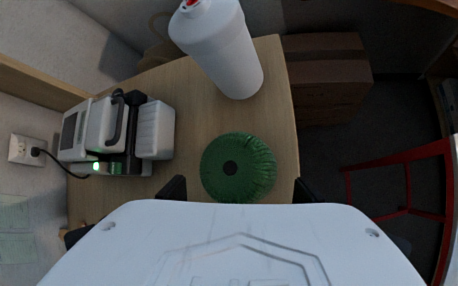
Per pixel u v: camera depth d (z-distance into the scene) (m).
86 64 0.494
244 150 0.159
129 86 0.353
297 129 1.065
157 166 0.282
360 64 0.500
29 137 0.288
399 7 0.345
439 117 0.588
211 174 0.167
